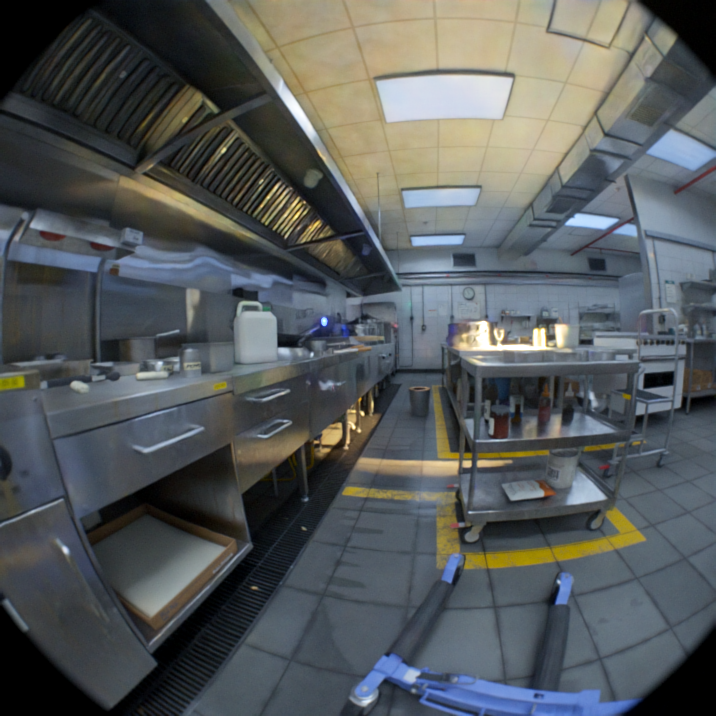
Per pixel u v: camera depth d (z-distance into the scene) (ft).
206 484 2.764
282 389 3.747
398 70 5.586
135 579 1.665
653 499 3.130
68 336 2.639
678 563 1.592
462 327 8.865
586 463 5.208
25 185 1.640
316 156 4.575
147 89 2.506
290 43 4.384
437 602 2.102
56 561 0.681
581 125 6.365
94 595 0.820
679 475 3.425
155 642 1.101
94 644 0.599
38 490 0.737
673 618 0.919
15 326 1.788
